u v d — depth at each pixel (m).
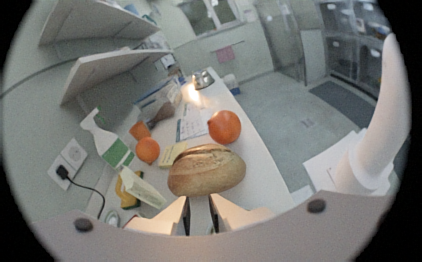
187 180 0.153
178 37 2.156
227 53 2.308
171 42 2.203
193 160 0.169
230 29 2.095
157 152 0.319
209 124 0.248
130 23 0.534
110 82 0.513
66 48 0.218
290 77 2.087
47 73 0.140
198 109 0.492
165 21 1.928
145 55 0.603
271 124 1.391
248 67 2.564
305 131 1.038
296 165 0.833
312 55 1.319
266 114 1.581
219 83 0.661
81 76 0.216
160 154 0.352
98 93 0.418
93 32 0.345
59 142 0.181
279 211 0.113
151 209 0.195
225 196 0.175
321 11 0.782
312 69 1.455
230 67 2.563
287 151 0.997
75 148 0.236
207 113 0.433
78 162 0.229
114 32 0.518
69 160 0.197
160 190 0.234
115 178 0.334
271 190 0.147
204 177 0.148
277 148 1.088
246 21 1.977
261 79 2.577
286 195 0.127
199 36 2.247
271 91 1.990
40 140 0.105
